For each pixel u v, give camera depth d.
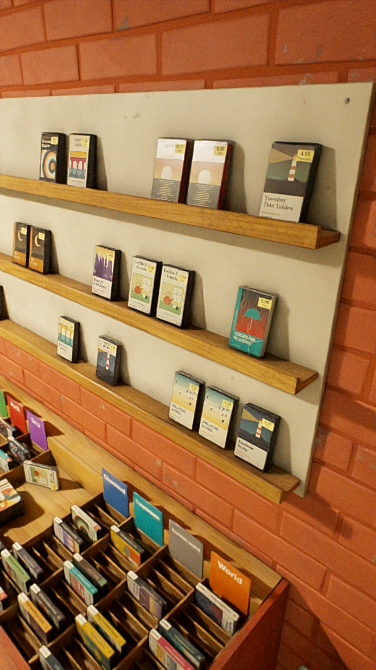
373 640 0.832
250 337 0.746
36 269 1.154
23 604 0.886
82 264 1.067
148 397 1.039
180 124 0.748
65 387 1.357
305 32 0.585
